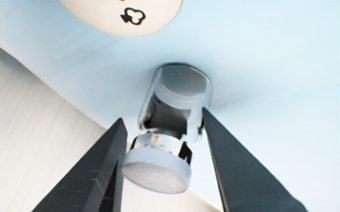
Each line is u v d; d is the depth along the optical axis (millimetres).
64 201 121
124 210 295
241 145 129
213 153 128
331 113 163
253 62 153
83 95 203
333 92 154
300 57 146
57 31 168
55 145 263
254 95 172
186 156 140
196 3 133
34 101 259
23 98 254
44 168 253
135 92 187
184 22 141
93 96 201
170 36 149
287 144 192
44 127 260
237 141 131
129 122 215
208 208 369
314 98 160
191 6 134
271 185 111
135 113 205
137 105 197
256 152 207
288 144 191
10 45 189
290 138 187
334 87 152
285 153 198
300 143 187
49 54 184
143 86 182
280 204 99
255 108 180
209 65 159
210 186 258
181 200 346
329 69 146
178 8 124
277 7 127
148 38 153
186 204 350
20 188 238
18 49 190
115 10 132
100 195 131
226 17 135
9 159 237
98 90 194
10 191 233
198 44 149
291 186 227
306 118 172
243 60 153
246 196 109
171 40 151
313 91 158
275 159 206
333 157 189
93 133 290
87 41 166
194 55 156
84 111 219
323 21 129
